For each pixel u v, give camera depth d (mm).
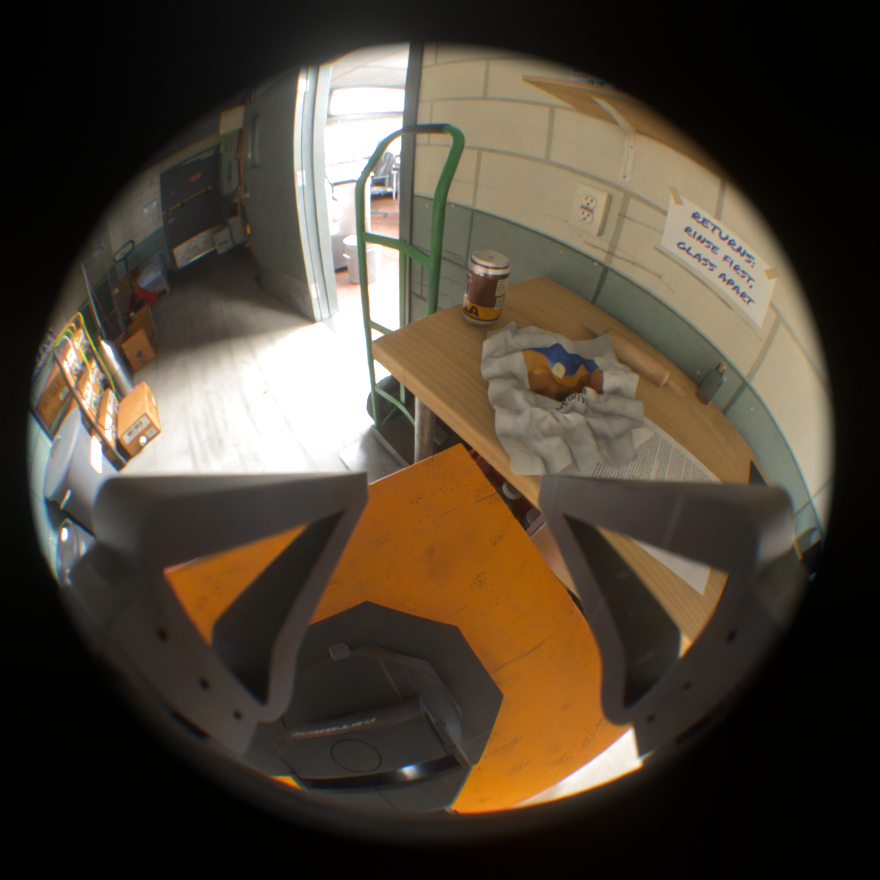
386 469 1365
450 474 352
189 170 1744
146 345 1671
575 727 189
